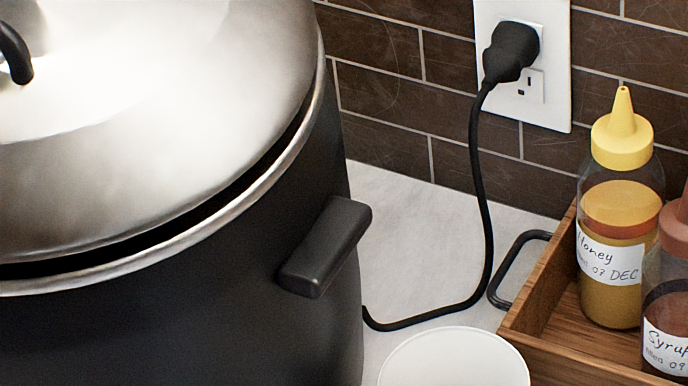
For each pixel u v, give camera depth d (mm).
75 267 897
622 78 1166
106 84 905
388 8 1229
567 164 1245
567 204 1273
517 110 1225
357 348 1120
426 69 1251
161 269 916
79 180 885
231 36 940
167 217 895
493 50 1151
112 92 903
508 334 1129
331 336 1055
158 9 938
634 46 1143
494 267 1262
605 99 1186
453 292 1248
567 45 1164
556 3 1143
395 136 1314
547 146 1243
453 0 1194
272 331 990
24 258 884
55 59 911
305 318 1015
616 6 1128
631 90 1170
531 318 1172
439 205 1312
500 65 1146
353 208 995
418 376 1124
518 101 1219
